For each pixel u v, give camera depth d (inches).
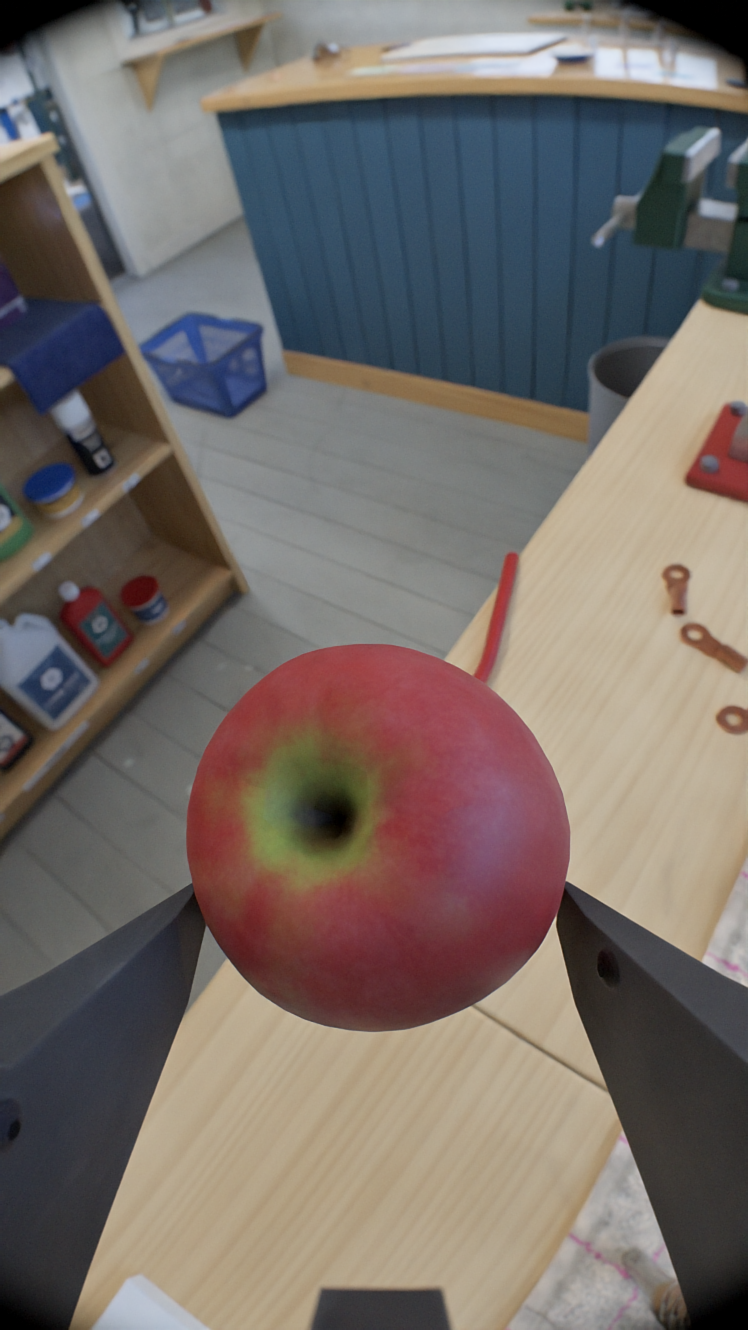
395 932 3.35
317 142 61.46
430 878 3.36
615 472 17.35
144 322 114.43
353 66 59.54
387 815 3.53
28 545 47.51
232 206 139.21
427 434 78.10
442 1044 10.29
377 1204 9.08
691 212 21.42
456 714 3.73
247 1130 9.99
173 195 126.77
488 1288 8.15
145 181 120.45
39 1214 2.57
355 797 3.77
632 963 3.44
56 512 48.42
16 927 50.48
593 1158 8.93
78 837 54.28
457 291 66.84
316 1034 10.71
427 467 74.40
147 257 128.43
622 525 16.18
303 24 118.00
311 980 3.50
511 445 74.09
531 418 73.97
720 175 44.13
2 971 48.34
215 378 81.99
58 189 35.83
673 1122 2.99
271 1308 8.38
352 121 57.65
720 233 21.31
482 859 3.41
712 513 15.89
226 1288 8.63
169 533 66.63
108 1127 3.22
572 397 68.83
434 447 76.36
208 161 129.26
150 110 112.91
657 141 44.84
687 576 14.79
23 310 43.57
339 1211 9.10
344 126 58.49
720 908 10.67
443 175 57.38
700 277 51.42
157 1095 10.51
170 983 4.01
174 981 4.06
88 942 48.68
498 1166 9.11
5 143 184.89
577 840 11.84
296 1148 9.72
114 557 66.55
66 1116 2.85
